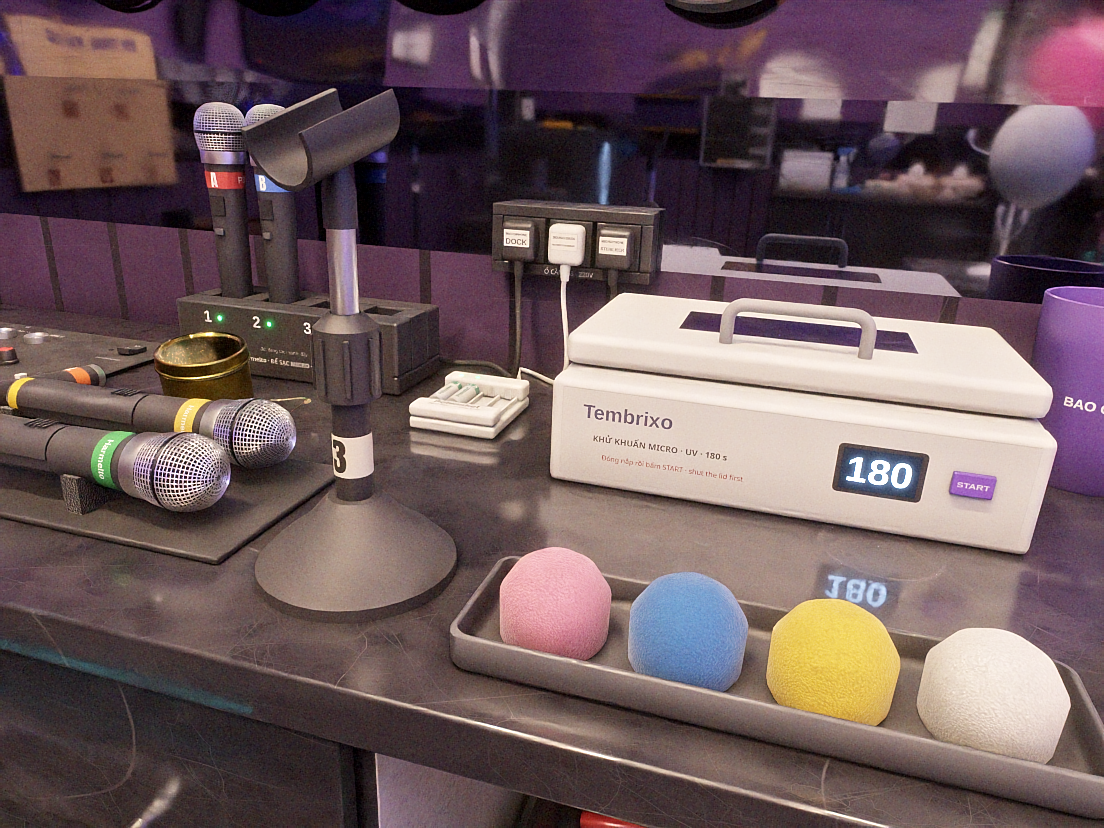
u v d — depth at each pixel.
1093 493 0.625
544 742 0.353
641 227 0.776
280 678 0.389
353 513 0.451
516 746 0.358
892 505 0.542
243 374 0.702
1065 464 0.629
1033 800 0.325
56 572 0.465
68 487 0.517
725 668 0.374
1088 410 0.607
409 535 0.464
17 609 0.432
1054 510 0.601
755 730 0.354
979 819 0.321
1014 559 0.526
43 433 0.526
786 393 0.572
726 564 0.505
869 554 0.525
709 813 0.338
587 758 0.348
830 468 0.546
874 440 0.531
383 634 0.421
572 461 0.603
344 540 0.445
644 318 0.662
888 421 0.527
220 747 0.435
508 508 0.567
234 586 0.459
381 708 0.375
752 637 0.425
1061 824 0.320
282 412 0.572
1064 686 0.347
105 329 0.989
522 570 0.401
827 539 0.542
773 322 0.663
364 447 0.449
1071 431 0.620
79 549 0.490
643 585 0.440
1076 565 0.522
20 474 0.576
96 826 0.495
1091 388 0.602
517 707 0.372
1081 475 0.624
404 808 0.480
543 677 0.379
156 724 0.445
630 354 0.595
